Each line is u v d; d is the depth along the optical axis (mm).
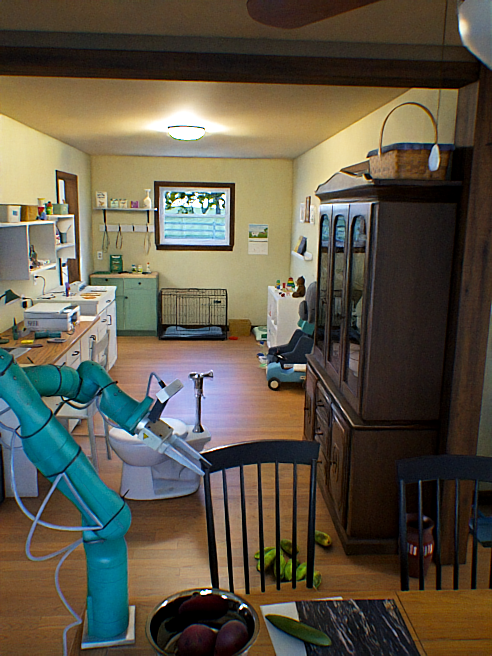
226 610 1382
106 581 1312
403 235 2750
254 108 4146
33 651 2340
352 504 3005
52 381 1267
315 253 6459
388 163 2808
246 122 4810
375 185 2654
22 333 4467
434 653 1329
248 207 8280
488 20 797
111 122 4945
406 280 2792
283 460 2022
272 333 7355
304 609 1467
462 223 2676
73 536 3164
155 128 5265
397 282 2792
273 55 2470
